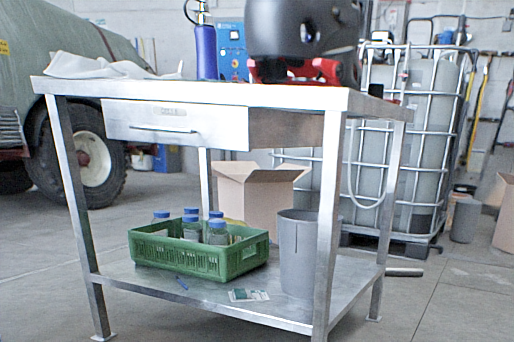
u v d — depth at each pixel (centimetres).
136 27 529.9
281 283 128.4
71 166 118.4
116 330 150.9
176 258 135.7
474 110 418.5
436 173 240.1
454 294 207.8
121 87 98.7
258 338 152.2
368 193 254.5
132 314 163.7
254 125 93.8
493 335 167.4
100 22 546.0
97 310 138.8
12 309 161.0
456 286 219.0
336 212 94.8
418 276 228.0
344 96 80.5
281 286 129.0
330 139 86.5
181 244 131.7
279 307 117.6
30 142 277.3
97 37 314.4
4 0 249.0
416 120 228.0
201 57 128.1
